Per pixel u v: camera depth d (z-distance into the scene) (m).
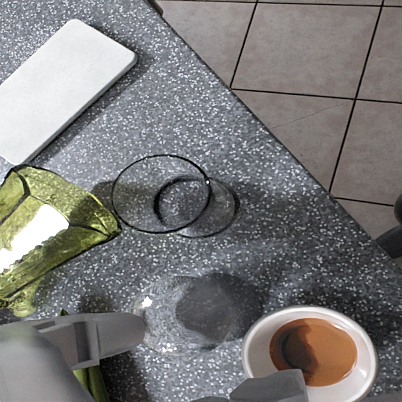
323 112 1.286
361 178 1.229
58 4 0.475
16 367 0.123
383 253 0.356
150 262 0.401
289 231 0.376
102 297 0.406
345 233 0.365
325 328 0.329
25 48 0.476
